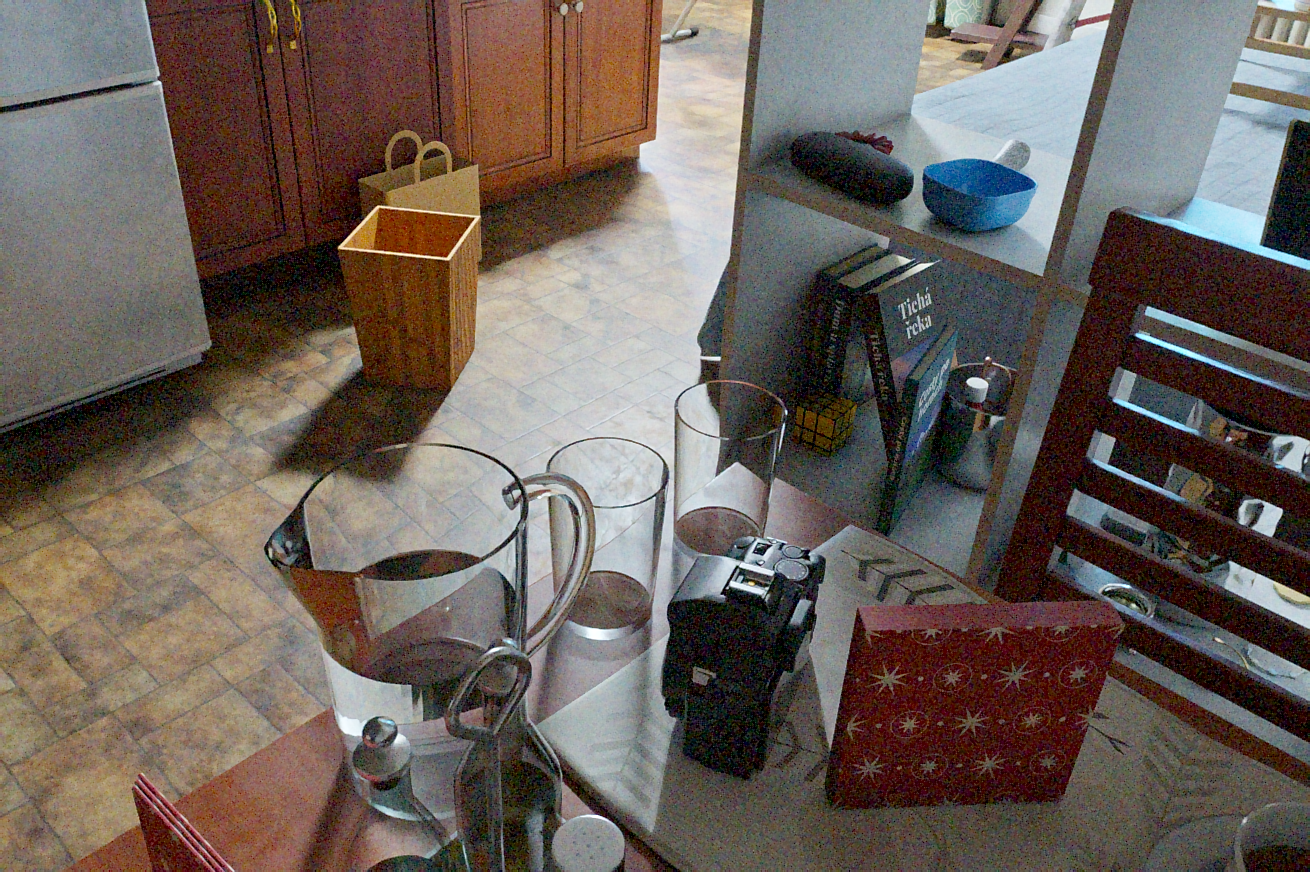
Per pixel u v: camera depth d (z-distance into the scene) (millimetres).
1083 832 582
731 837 566
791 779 600
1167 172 1146
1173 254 770
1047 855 570
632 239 3011
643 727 625
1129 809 596
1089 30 5003
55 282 1974
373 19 2512
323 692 1617
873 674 532
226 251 2476
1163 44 992
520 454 2143
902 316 1392
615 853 469
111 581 1790
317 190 2577
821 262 1440
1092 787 607
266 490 2009
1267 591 1260
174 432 2146
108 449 2089
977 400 1349
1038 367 1098
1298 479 765
